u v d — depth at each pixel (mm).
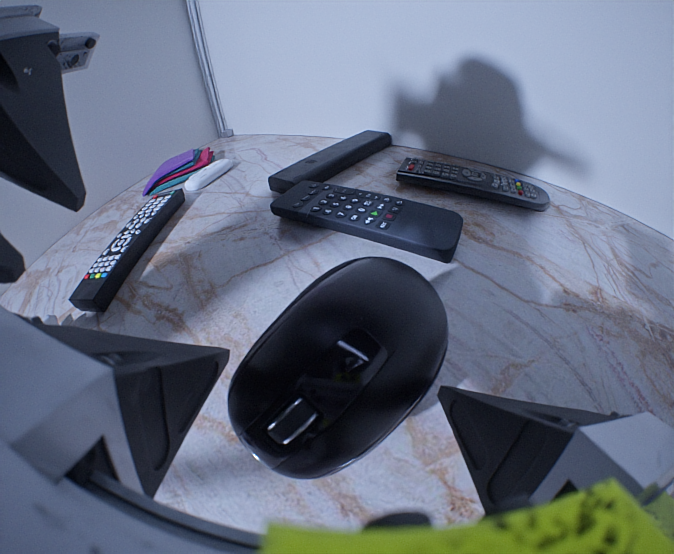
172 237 266
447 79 279
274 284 198
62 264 272
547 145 257
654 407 83
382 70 317
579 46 150
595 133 203
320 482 103
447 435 112
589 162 230
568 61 172
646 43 87
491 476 53
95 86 291
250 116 511
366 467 106
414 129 357
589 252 188
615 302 145
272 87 432
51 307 207
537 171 287
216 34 390
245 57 407
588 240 199
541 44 179
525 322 150
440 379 134
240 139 532
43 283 246
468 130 312
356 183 301
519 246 202
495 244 206
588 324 138
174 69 407
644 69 110
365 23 274
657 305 131
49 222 315
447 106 306
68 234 347
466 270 189
